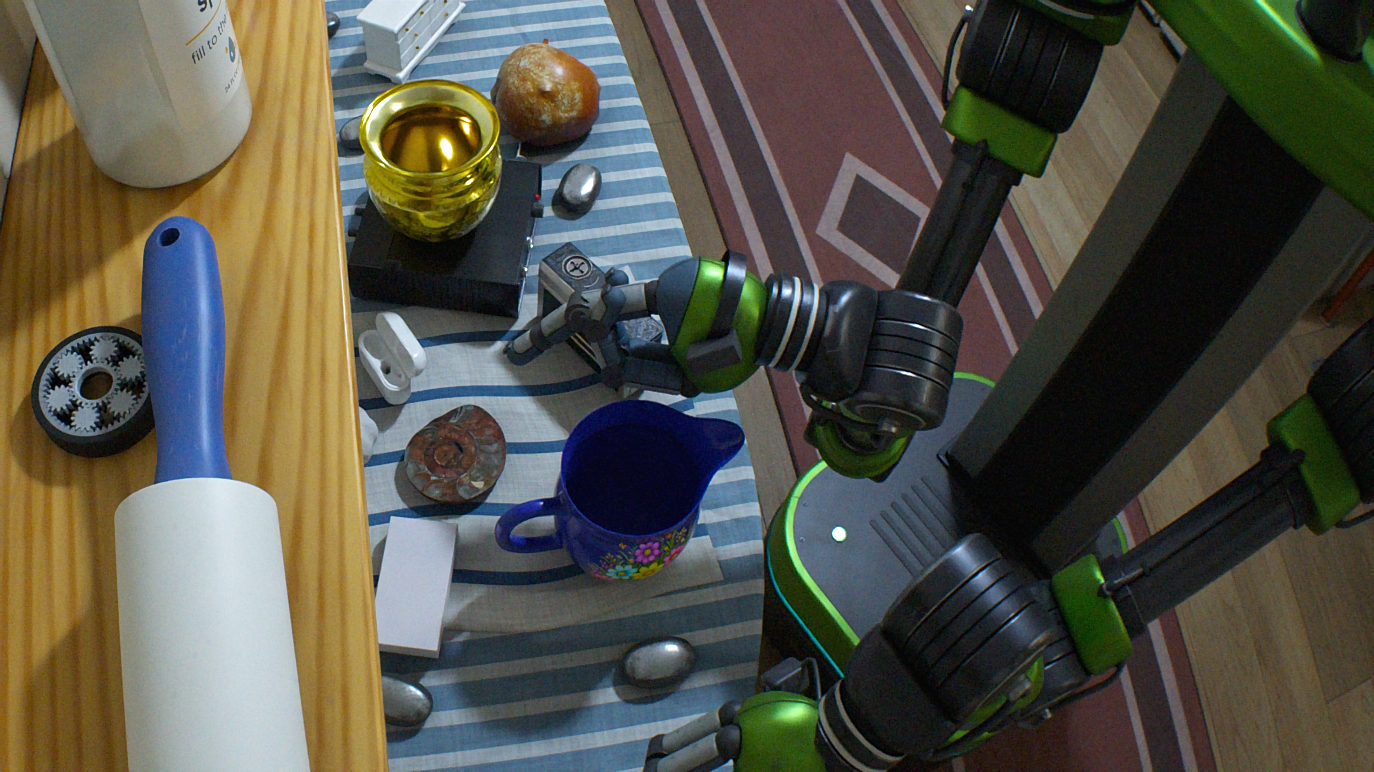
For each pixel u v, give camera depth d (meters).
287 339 0.402
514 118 0.938
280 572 0.316
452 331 0.864
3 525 0.370
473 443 0.788
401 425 0.820
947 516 1.295
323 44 0.498
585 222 0.912
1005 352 1.700
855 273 1.849
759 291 0.624
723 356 0.610
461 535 0.760
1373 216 0.490
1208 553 0.586
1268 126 0.548
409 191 0.795
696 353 0.618
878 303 0.612
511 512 0.664
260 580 0.304
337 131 1.013
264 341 0.403
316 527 0.356
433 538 0.739
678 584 0.713
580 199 0.908
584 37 1.050
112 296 0.425
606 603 0.713
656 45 2.262
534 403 0.816
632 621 0.703
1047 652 0.644
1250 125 0.683
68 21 0.378
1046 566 1.202
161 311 0.372
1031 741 1.293
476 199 0.797
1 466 0.384
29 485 0.378
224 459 0.343
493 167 0.808
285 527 0.357
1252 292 0.743
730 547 0.723
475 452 0.784
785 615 1.359
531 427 0.804
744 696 0.657
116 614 0.345
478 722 0.677
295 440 0.376
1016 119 0.770
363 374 0.851
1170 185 0.804
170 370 0.358
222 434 0.351
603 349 0.665
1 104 0.476
